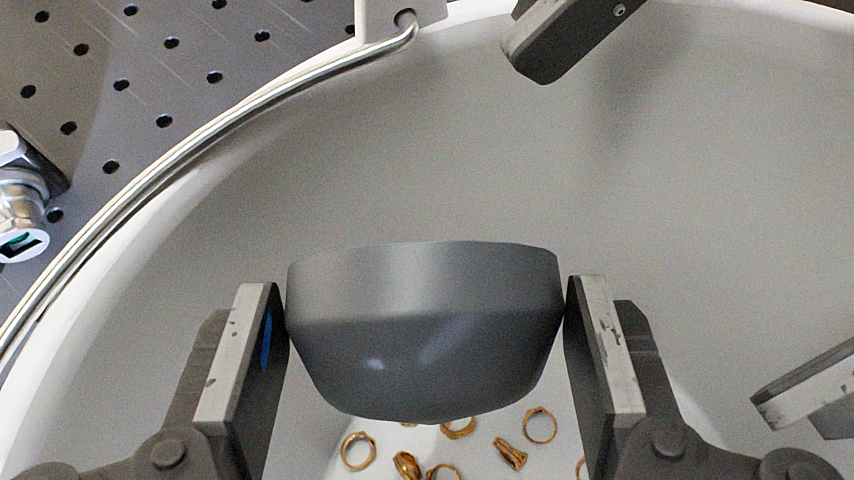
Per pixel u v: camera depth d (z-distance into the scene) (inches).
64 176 19.18
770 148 9.10
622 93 8.90
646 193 10.98
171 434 4.26
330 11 21.41
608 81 8.69
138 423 7.75
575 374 5.37
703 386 15.59
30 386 5.96
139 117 20.11
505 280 4.58
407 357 4.42
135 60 20.88
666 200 11.00
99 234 6.29
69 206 19.06
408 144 9.05
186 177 6.72
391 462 16.11
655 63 8.30
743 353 13.46
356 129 8.18
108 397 7.05
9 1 21.87
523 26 5.86
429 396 4.59
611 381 4.54
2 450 5.76
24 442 5.93
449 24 7.35
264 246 8.69
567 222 12.24
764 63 7.88
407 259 4.33
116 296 6.59
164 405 8.21
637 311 5.28
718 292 12.61
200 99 20.29
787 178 9.40
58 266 6.14
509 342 4.68
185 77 20.60
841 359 4.43
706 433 16.19
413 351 4.38
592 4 5.77
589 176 10.79
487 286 4.45
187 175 6.72
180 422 4.58
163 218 6.71
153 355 7.66
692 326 14.15
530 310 4.72
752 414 14.39
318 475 15.33
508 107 9.04
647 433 4.16
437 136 9.17
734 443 15.59
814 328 11.34
